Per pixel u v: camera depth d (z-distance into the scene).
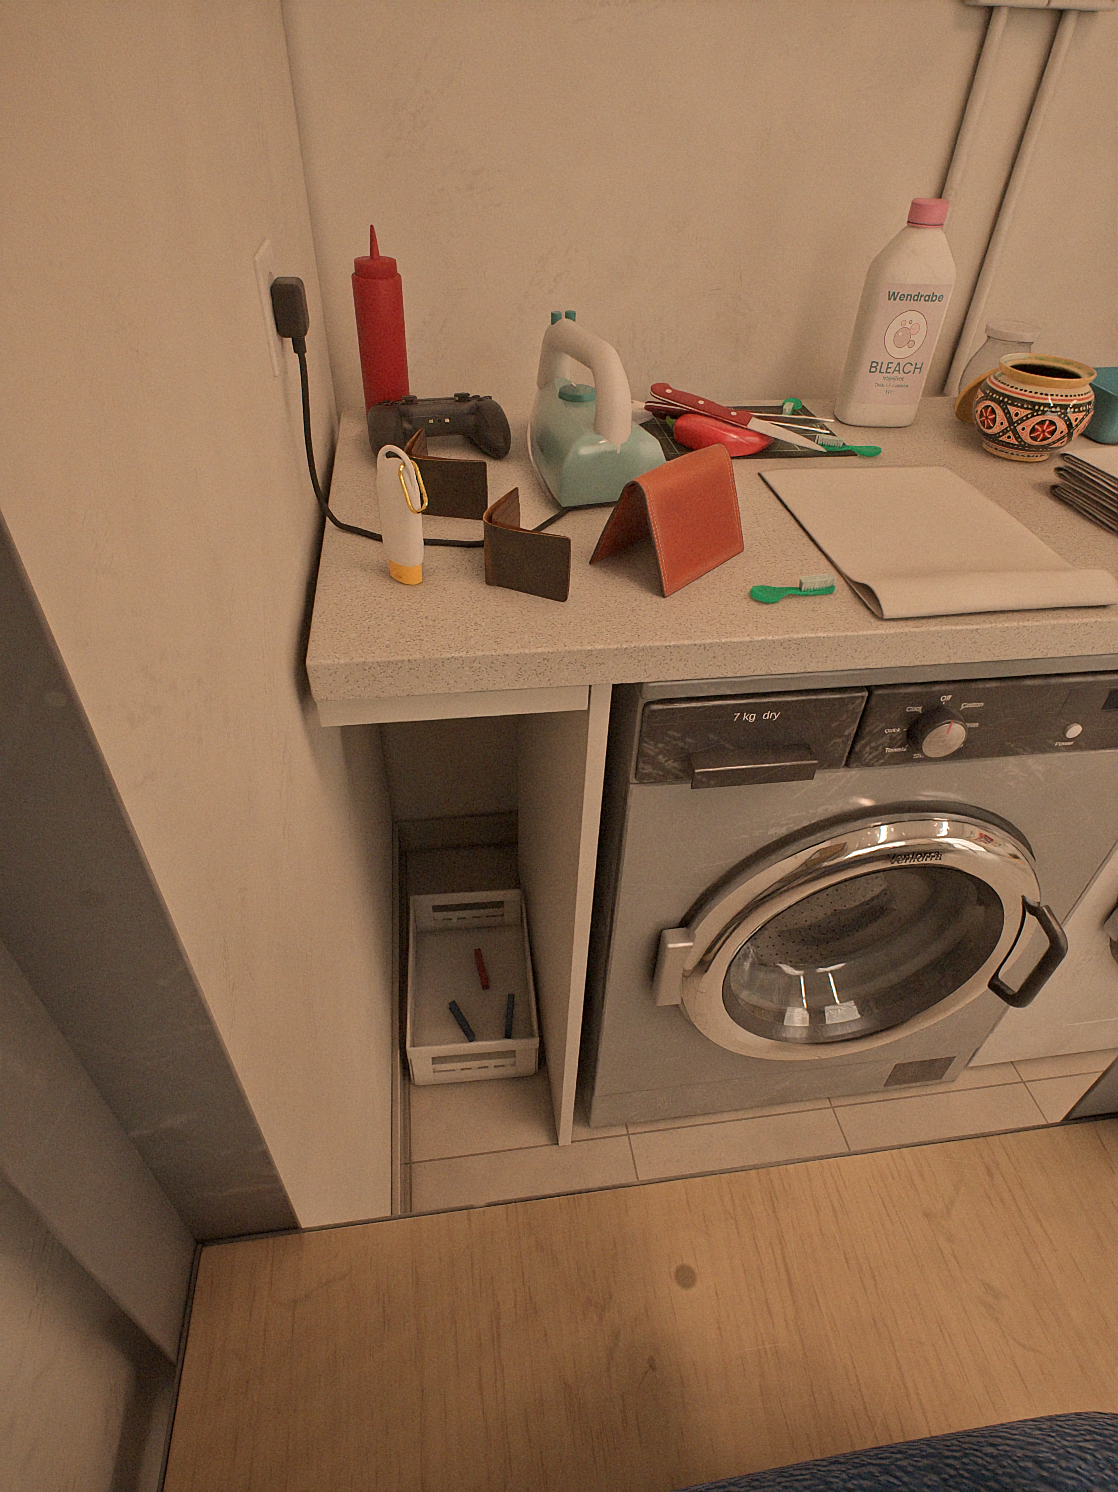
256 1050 0.467
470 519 0.839
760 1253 0.298
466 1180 1.227
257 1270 0.289
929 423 1.100
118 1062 0.222
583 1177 1.236
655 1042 1.132
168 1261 0.270
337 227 1.017
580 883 0.880
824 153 1.041
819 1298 0.288
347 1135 0.781
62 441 0.273
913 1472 0.185
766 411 1.108
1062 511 0.900
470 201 1.020
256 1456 0.252
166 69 0.427
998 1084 1.368
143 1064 0.224
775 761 0.783
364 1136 0.902
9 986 0.187
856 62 0.987
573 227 1.053
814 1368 0.273
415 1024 1.408
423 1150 1.258
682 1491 0.189
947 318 1.193
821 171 1.053
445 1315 0.281
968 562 0.789
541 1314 0.282
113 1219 0.232
